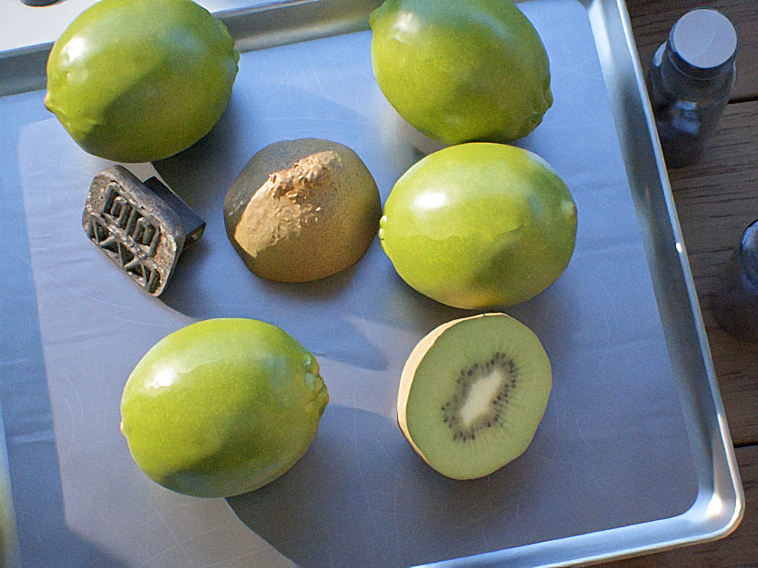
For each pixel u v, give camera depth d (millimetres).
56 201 693
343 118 699
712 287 767
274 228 657
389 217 648
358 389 669
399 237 641
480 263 626
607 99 698
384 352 673
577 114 697
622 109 695
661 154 676
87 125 651
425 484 659
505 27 645
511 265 626
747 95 791
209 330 623
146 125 651
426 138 696
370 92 702
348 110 700
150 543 655
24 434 667
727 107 789
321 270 675
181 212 676
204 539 655
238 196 665
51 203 692
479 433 635
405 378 632
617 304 676
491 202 624
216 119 674
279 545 654
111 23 649
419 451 628
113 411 669
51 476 663
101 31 648
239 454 613
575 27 707
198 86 655
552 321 674
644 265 680
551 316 675
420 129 665
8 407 670
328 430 665
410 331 675
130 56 645
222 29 679
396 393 668
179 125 657
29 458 665
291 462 630
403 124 698
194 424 609
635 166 689
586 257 681
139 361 674
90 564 653
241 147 697
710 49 690
